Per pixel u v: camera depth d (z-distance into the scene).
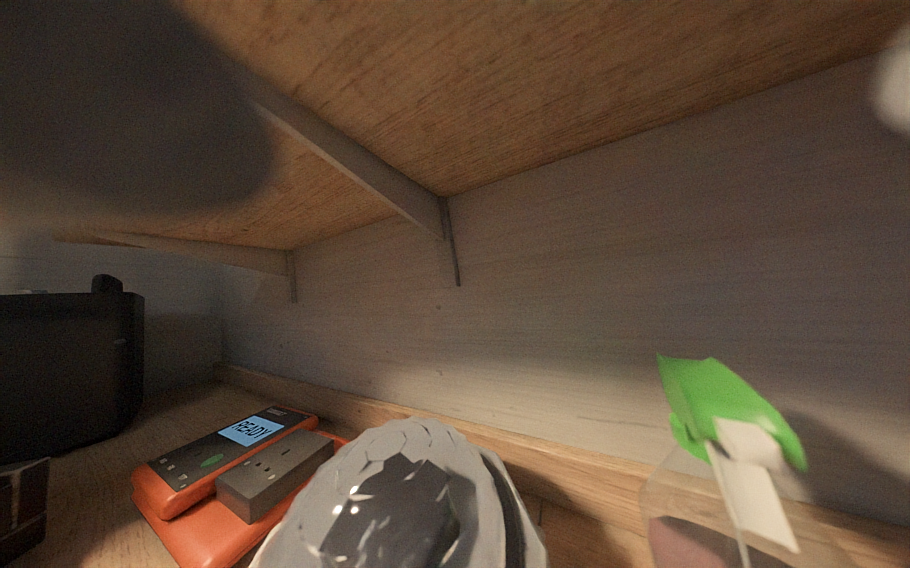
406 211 0.221
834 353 0.145
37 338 0.353
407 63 0.120
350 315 0.399
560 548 0.172
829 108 0.149
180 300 0.676
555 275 0.231
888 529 0.128
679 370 0.118
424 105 0.148
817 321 0.149
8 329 0.336
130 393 0.421
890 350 0.135
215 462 0.246
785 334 0.156
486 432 0.246
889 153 0.137
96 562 0.193
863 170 0.142
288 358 0.508
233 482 0.217
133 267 0.613
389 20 0.101
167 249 0.347
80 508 0.251
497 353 0.260
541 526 0.189
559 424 0.225
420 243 0.323
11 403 0.329
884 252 0.137
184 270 0.695
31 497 0.203
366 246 0.383
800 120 0.155
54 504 0.260
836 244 0.146
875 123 0.140
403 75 0.126
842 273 0.145
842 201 0.145
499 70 0.129
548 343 0.232
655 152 0.193
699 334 0.177
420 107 0.149
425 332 0.314
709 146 0.177
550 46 0.118
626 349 0.200
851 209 0.144
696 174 0.180
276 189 0.237
